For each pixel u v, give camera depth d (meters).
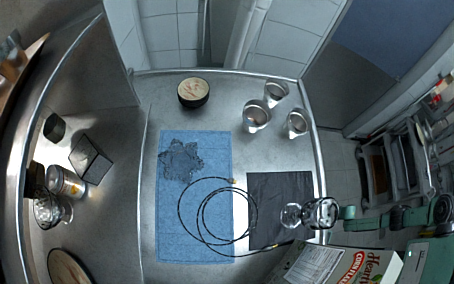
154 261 0.349
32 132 0.082
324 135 1.539
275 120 0.508
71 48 0.114
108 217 0.324
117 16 0.303
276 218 0.415
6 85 0.079
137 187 0.358
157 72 0.513
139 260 0.302
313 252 0.285
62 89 0.279
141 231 0.371
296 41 0.589
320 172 0.453
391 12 0.246
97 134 0.385
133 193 0.352
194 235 0.383
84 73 0.261
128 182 0.358
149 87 0.506
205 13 0.465
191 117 0.483
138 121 0.408
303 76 0.800
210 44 0.642
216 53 0.690
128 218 0.332
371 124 1.218
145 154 0.436
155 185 0.412
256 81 0.552
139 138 0.394
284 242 0.395
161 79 0.520
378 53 0.555
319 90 1.039
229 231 0.395
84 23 0.132
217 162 0.447
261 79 0.558
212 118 0.488
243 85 0.539
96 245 0.293
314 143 0.486
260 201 0.426
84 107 0.380
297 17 0.464
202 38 0.607
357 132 1.413
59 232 0.275
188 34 0.579
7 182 0.054
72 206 0.312
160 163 0.431
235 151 0.464
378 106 0.992
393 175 0.904
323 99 1.133
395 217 0.327
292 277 0.273
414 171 0.809
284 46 0.629
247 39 0.535
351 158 1.498
